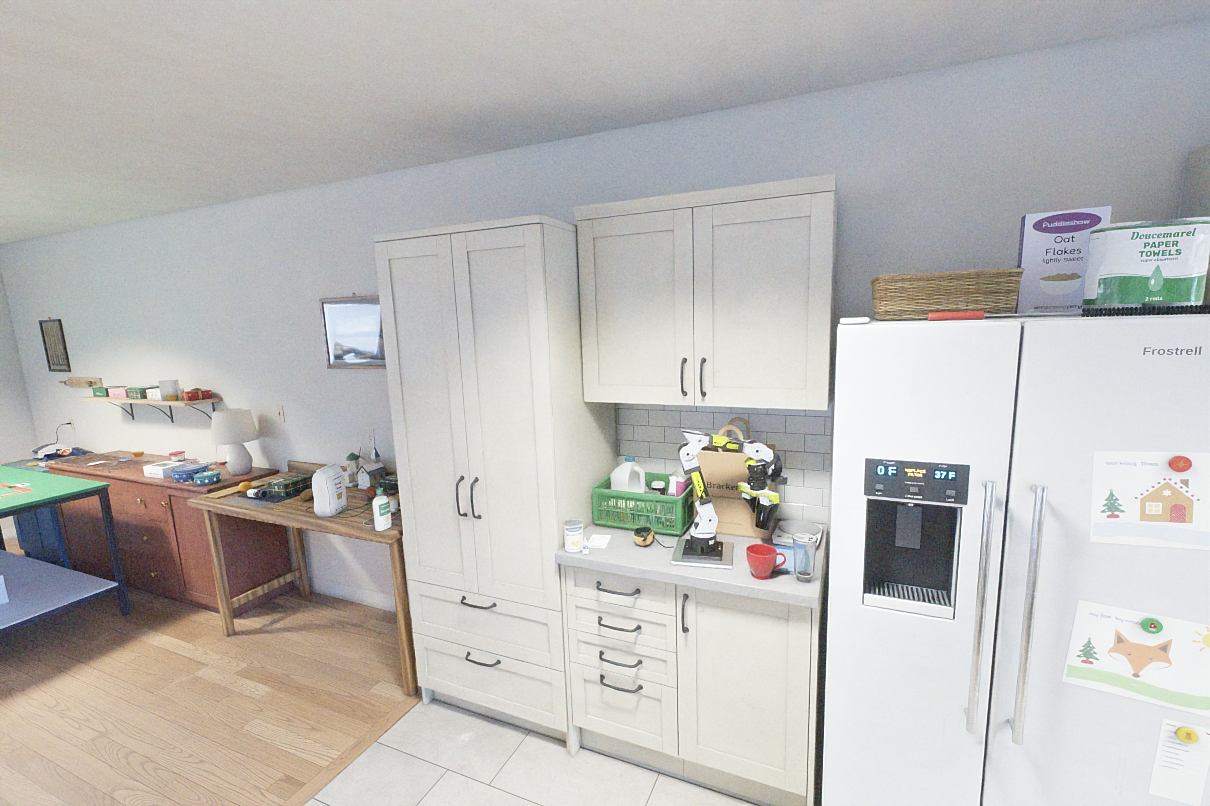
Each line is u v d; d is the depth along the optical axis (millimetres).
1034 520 1244
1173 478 1176
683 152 2251
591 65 1749
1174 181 1671
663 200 1958
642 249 2046
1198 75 1614
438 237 2081
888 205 1986
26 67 1645
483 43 1588
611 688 2113
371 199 2962
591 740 2268
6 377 4825
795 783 1855
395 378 2288
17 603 3220
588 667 2132
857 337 1382
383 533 2449
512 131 2331
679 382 2063
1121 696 1279
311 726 2460
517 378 2048
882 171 1976
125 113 2009
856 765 1564
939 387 1327
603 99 2023
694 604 1901
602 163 2399
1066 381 1224
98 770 2256
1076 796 1350
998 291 1441
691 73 1831
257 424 3676
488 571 2251
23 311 4728
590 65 1749
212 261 3590
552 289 1988
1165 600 1216
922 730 1474
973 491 1333
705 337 1995
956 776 1457
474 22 1476
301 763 2253
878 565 1551
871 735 1532
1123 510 1220
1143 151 1688
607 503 2279
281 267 3334
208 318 3705
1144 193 1703
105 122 2088
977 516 1339
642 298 2078
